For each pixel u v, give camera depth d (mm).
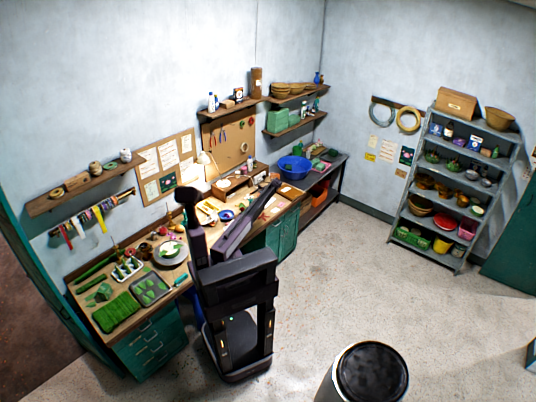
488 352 2318
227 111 2392
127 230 2255
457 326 2618
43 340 2248
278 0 2549
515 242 2749
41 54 1250
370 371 1447
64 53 1359
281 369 2331
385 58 3044
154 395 2038
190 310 2787
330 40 3353
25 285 2741
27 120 1334
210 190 2883
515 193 2684
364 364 1485
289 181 3338
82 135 1669
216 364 2111
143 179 2200
